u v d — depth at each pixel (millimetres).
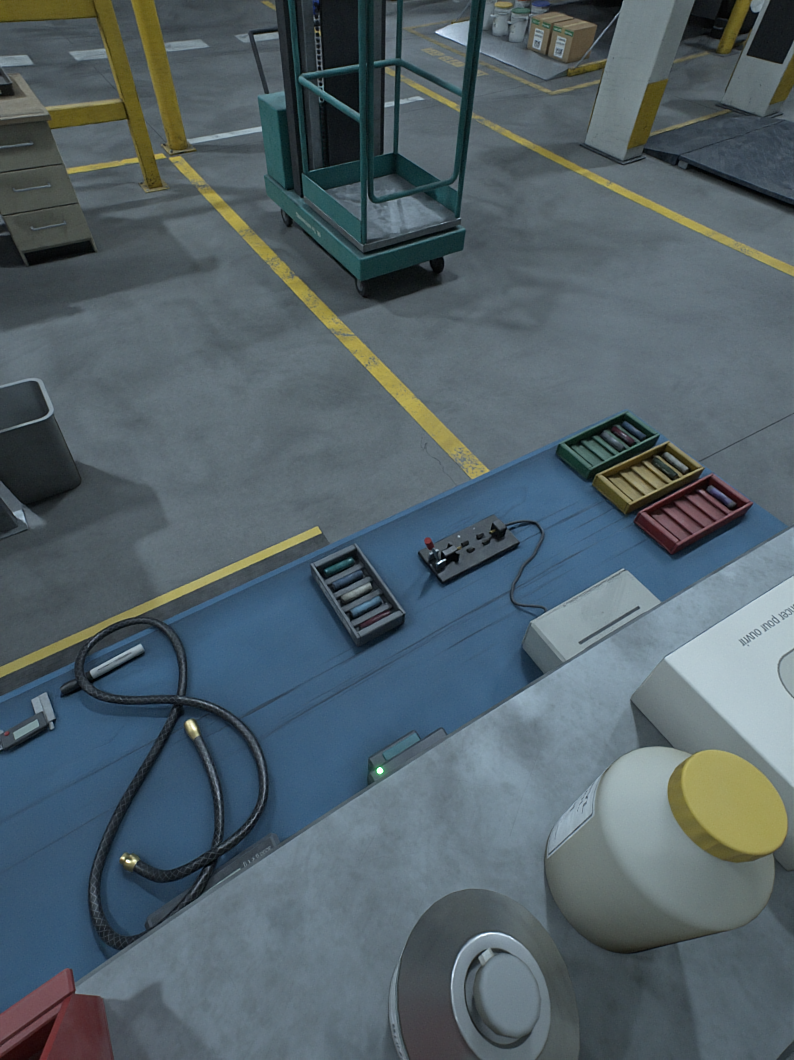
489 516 1287
